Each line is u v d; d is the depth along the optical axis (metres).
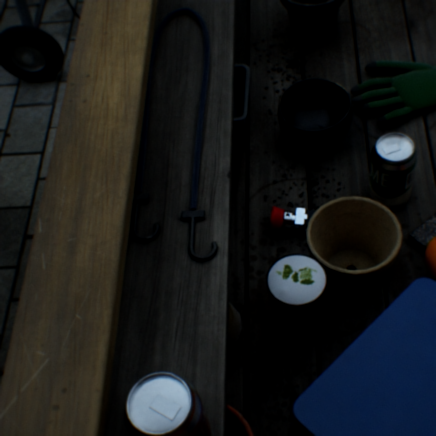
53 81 2.741
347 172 1.178
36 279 0.682
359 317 1.025
